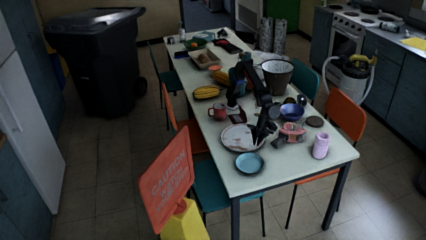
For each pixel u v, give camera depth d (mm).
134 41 3150
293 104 1805
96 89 2981
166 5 4812
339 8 3293
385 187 2163
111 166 2572
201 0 7351
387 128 2781
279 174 1403
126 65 3091
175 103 3406
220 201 1639
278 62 2045
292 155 1508
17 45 2261
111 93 3047
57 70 3736
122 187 2356
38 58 2729
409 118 2400
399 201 2034
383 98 2682
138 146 2791
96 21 2545
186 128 883
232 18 5381
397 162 2377
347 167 1542
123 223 2056
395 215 1936
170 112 1798
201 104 1972
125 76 3114
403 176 2237
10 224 1410
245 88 2119
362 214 1980
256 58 2550
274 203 2143
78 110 3405
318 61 3688
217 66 2298
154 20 4890
